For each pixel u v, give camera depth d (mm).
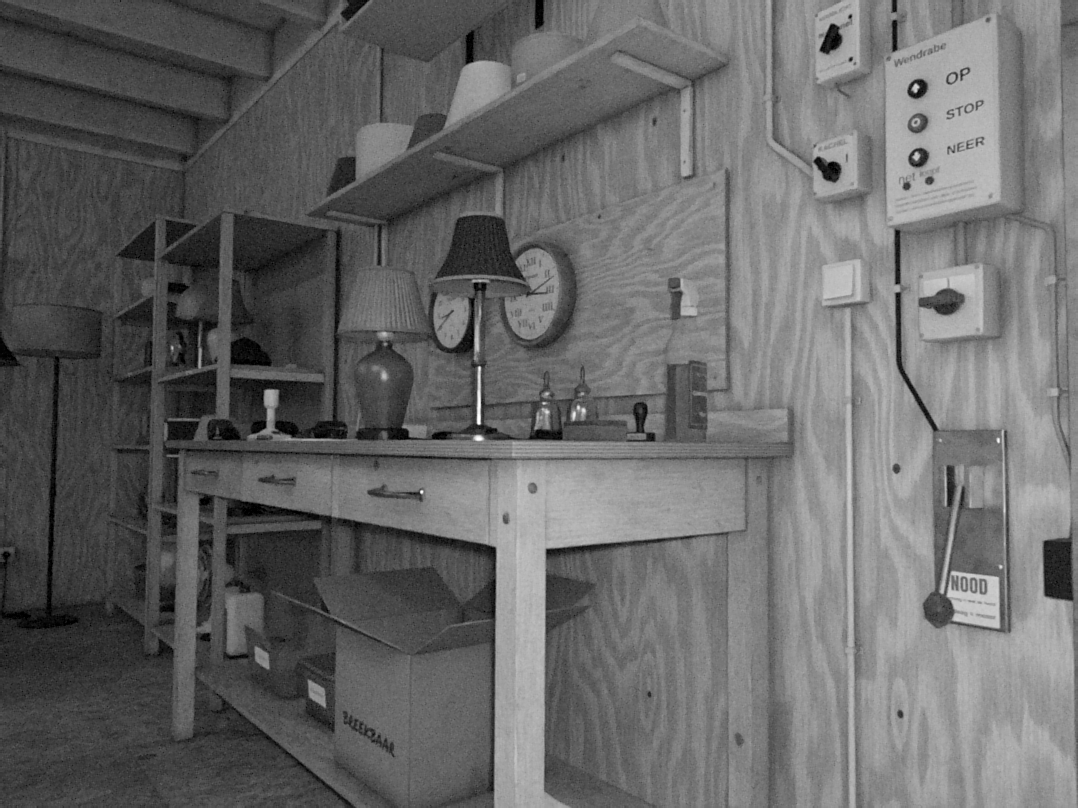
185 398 4557
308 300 3120
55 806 1949
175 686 2396
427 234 2452
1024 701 1110
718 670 1527
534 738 1088
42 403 4256
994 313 1135
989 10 1176
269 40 3578
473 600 1924
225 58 3459
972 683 1165
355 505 1487
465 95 1909
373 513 1429
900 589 1253
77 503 4341
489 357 2144
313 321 3074
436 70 2440
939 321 1158
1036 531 1105
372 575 1927
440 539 2336
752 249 1496
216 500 2666
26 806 1948
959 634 1181
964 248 1170
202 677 2358
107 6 3187
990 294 1130
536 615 1096
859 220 1328
